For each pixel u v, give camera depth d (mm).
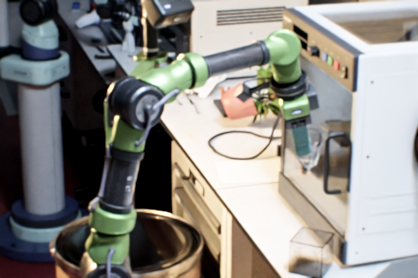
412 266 2233
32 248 4348
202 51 3530
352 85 2185
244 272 2817
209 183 2800
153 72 1771
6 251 4360
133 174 1789
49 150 4339
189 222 3142
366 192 2278
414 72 2212
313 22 2404
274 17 3562
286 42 1903
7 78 4243
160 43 3840
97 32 4759
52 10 4185
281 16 3568
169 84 1764
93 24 4890
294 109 1950
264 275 2952
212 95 3457
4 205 4857
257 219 2579
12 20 6837
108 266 1797
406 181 2297
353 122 2221
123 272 1816
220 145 3040
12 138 5660
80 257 2934
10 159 5381
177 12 2133
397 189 2298
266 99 3197
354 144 2232
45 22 4226
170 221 3159
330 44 2271
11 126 5832
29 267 4295
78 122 5456
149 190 5024
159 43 3855
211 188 2786
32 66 4164
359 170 2255
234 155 2969
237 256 2794
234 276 2813
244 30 3547
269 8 3546
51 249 2982
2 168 5270
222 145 3040
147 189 5035
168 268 2872
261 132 3139
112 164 1782
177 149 3298
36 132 4300
